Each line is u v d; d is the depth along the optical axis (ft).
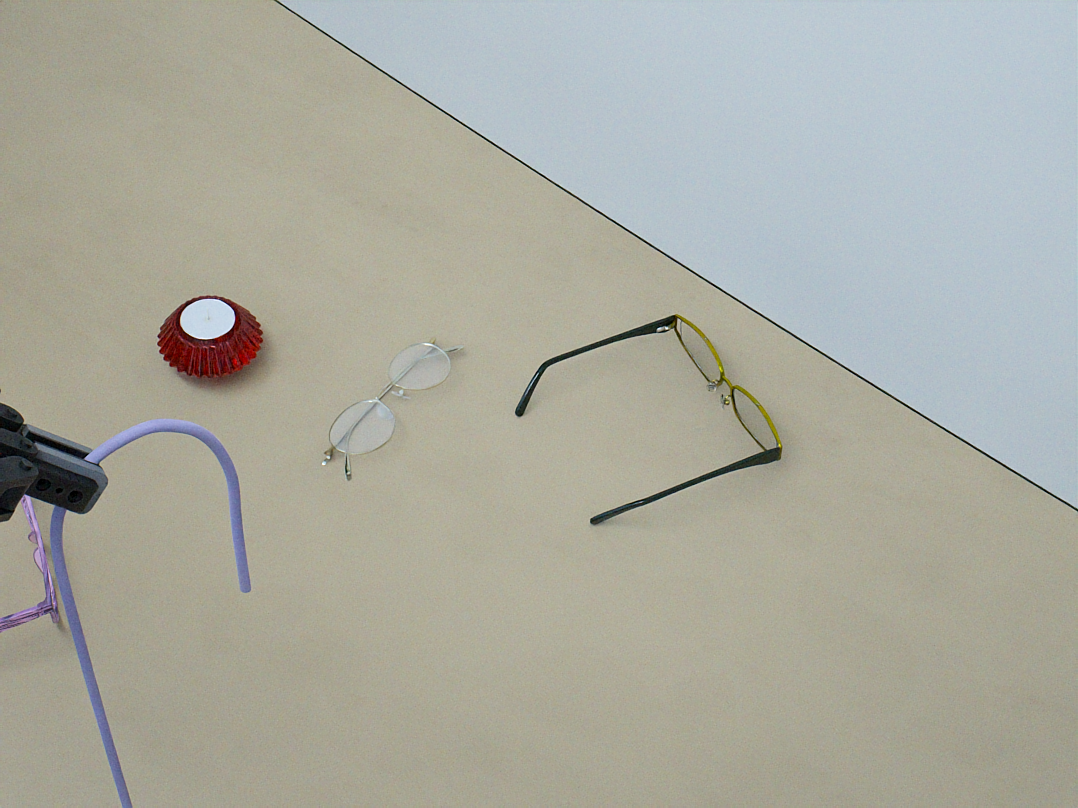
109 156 4.896
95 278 4.549
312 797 3.514
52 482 2.455
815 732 3.773
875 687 3.875
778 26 4.251
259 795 3.499
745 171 4.522
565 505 4.181
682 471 4.294
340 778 3.558
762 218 4.555
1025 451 4.333
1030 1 3.786
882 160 4.225
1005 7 3.831
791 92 4.313
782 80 4.315
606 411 4.412
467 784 3.587
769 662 3.903
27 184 4.775
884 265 4.362
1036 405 4.248
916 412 4.975
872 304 4.443
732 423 4.423
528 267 4.755
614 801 3.595
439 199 4.913
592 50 4.683
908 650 3.958
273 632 3.816
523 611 3.941
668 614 3.976
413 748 3.638
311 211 4.825
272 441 4.224
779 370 4.569
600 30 4.633
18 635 3.706
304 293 4.598
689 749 3.712
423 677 3.777
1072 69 3.791
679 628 3.950
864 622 4.008
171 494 4.065
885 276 4.376
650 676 3.845
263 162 4.947
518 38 4.846
